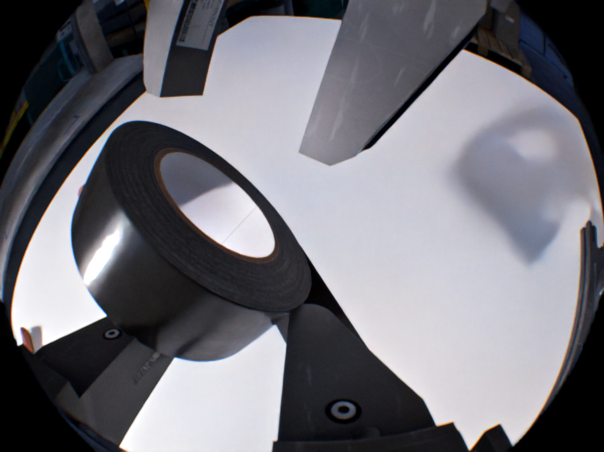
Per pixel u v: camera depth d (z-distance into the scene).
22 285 0.268
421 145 0.303
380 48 0.057
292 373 0.066
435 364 0.188
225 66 0.453
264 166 0.311
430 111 0.333
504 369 0.170
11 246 0.313
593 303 0.131
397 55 0.056
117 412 0.054
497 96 0.347
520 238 0.229
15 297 0.256
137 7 0.604
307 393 0.058
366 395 0.056
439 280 0.224
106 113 0.498
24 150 0.499
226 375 0.203
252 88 0.398
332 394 0.058
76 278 0.264
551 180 0.257
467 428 0.150
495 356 0.179
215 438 0.174
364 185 0.282
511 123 0.313
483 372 0.175
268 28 0.535
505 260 0.221
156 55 0.087
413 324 0.208
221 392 0.196
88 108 0.462
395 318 0.213
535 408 0.129
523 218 0.239
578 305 0.165
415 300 0.218
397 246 0.245
